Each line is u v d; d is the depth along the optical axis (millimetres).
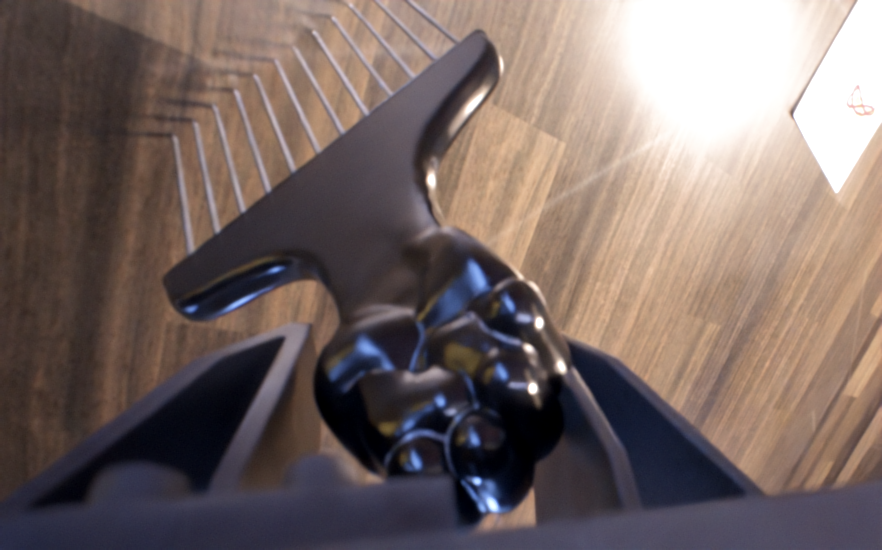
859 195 415
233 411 70
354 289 89
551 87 230
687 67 267
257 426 54
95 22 145
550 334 73
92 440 55
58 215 159
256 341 72
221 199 180
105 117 155
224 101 169
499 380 64
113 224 167
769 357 450
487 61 119
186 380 63
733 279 371
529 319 68
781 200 361
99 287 172
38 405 177
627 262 305
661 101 267
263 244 106
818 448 614
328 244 99
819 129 349
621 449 61
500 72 123
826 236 415
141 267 176
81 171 157
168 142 165
